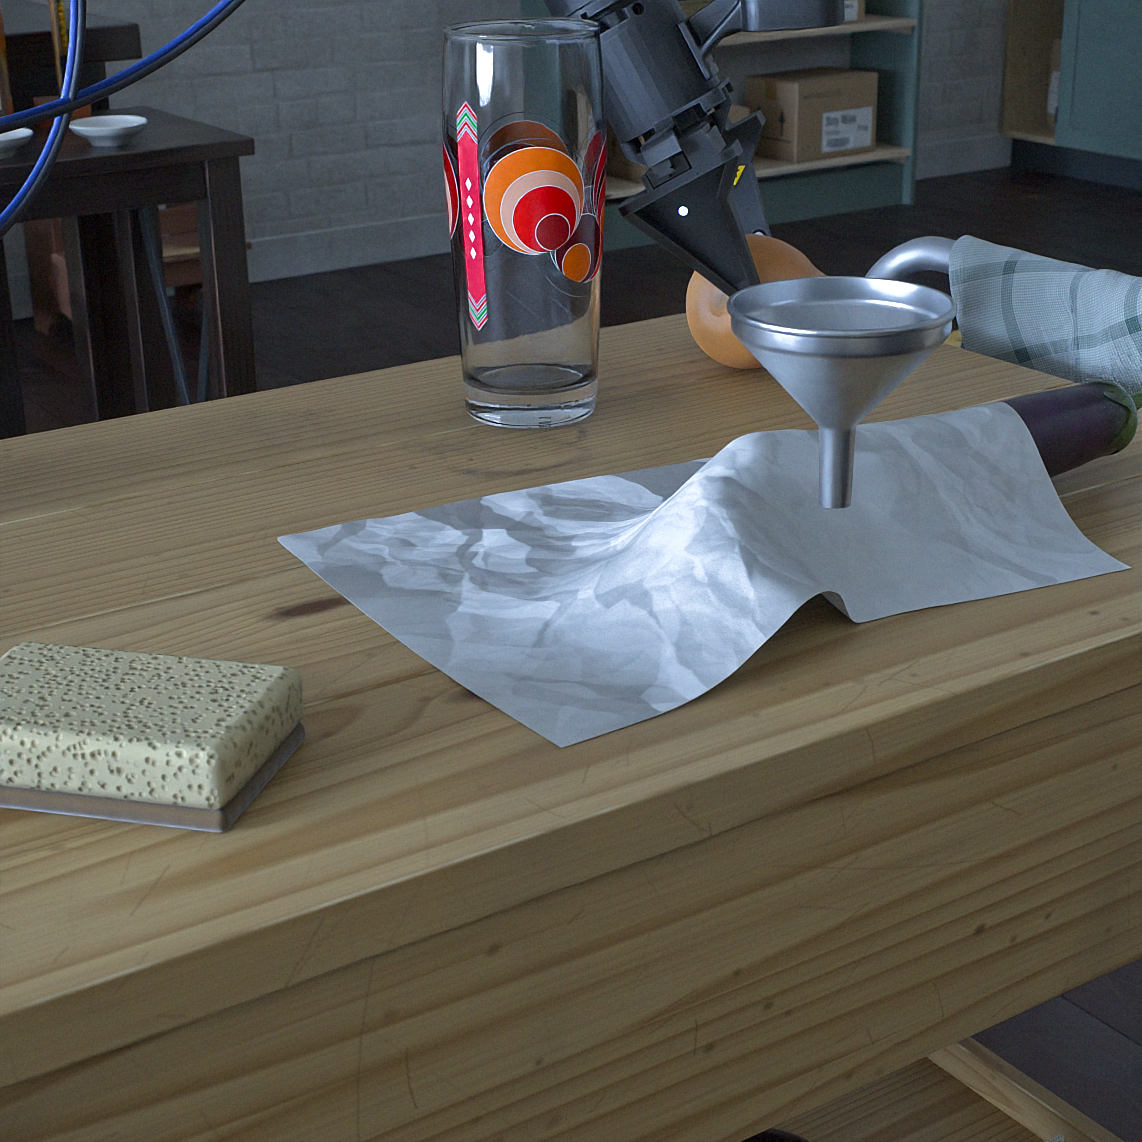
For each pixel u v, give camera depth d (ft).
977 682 2.120
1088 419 2.630
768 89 17.919
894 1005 2.226
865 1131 3.454
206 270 6.817
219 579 2.438
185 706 1.893
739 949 2.055
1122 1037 6.214
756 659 2.185
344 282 16.095
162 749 1.818
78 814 1.866
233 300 6.826
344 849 1.806
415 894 1.770
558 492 2.708
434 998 1.843
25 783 1.867
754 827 2.013
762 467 2.340
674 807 1.917
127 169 6.445
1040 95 20.399
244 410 3.111
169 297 15.714
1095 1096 5.937
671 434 2.957
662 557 2.243
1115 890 2.397
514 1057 1.922
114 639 2.269
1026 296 3.422
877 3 18.446
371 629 2.283
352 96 16.185
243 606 2.355
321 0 15.778
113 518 2.652
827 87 17.804
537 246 2.864
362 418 3.060
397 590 2.384
